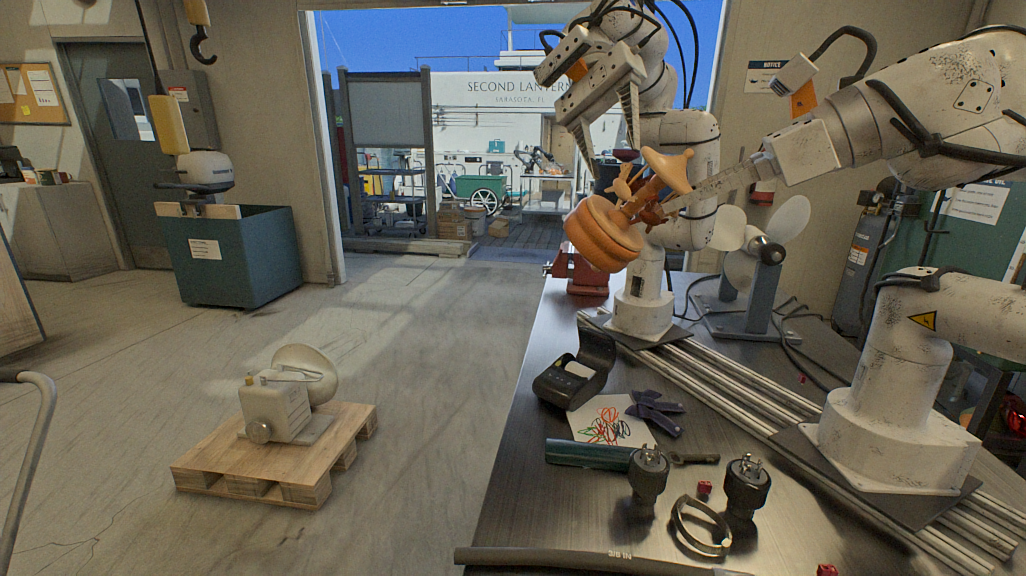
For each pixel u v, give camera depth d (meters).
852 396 0.587
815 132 0.376
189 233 3.164
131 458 1.848
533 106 9.586
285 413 1.689
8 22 3.594
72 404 2.205
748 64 2.866
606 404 0.760
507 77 9.489
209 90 3.518
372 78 4.847
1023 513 0.532
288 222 3.601
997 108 0.351
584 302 1.219
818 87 2.850
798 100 0.415
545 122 11.981
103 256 4.131
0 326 2.634
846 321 2.789
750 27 2.799
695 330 1.055
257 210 3.693
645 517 0.536
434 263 4.615
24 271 3.919
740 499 0.520
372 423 2.001
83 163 3.935
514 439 0.672
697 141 0.740
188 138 3.562
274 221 3.434
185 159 2.984
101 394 2.287
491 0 2.898
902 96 0.366
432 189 5.157
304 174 3.634
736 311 1.124
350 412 1.968
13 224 3.759
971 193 1.839
